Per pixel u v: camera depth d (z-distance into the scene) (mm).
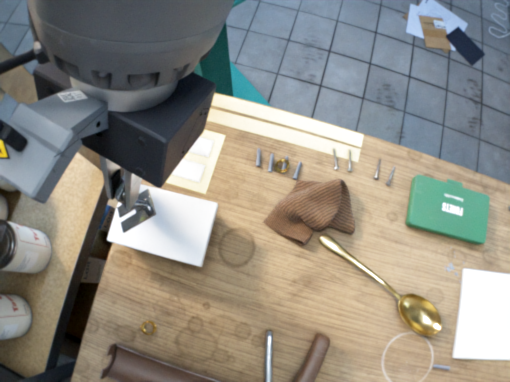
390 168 590
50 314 553
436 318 520
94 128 184
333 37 1664
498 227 566
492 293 533
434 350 521
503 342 514
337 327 532
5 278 565
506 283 537
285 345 527
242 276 551
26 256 501
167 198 512
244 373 517
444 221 548
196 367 519
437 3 1733
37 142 152
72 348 813
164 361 520
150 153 205
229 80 1187
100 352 522
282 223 564
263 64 1626
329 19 1691
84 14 122
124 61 145
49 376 542
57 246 580
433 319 523
